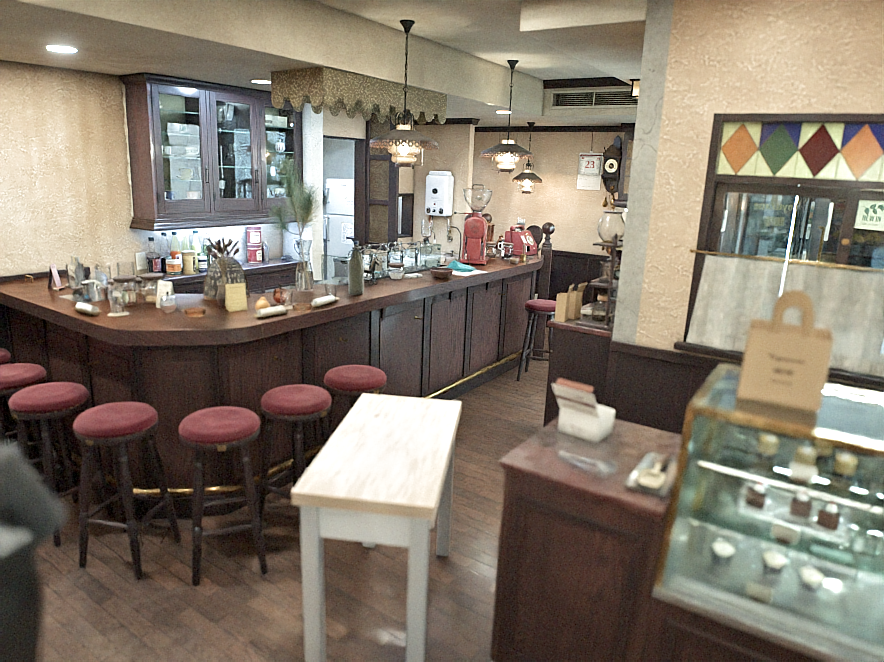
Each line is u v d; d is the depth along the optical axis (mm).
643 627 1746
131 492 2505
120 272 4159
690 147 2764
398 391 4162
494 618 2060
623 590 1761
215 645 2218
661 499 1702
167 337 2627
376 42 3669
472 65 4574
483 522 3107
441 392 4373
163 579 2565
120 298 2992
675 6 2683
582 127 6532
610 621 1805
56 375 3329
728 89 2629
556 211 6914
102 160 3920
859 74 2350
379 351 3914
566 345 3335
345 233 7911
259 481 2913
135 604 2405
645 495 1722
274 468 3131
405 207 6825
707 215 2778
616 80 5218
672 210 2862
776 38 2488
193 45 2878
